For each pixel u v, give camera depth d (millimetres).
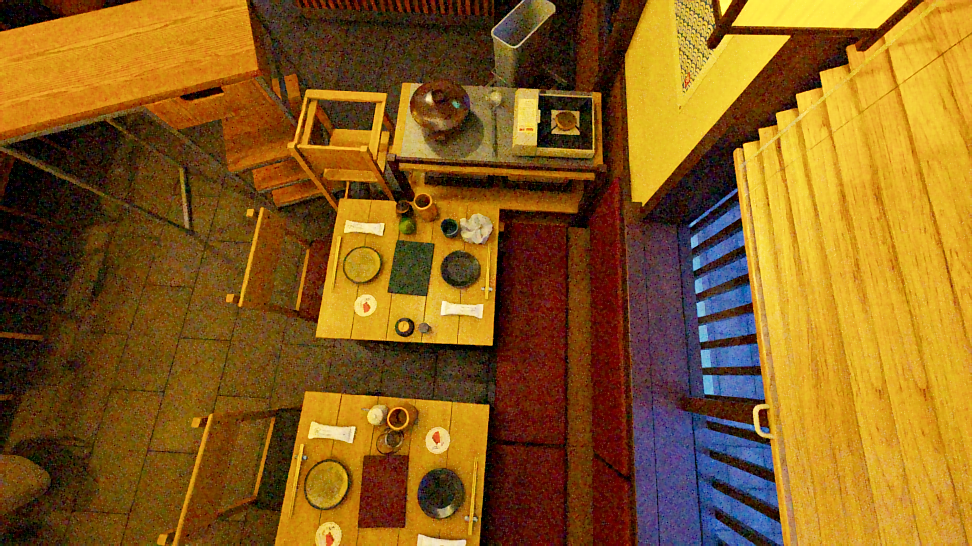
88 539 1868
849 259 540
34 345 2125
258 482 1576
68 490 1927
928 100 446
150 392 2057
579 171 1502
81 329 2150
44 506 1907
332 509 1290
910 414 443
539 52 2355
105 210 2351
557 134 1508
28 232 2311
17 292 2208
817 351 563
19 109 1392
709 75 845
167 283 2224
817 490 553
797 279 631
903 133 482
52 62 1451
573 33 2554
